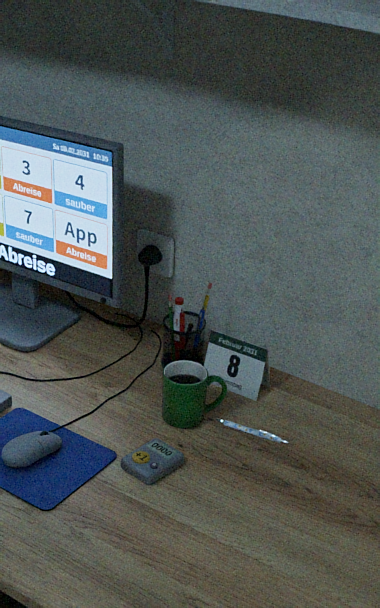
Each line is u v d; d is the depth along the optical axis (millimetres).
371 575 1361
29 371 1883
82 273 1852
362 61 1454
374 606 1308
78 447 1666
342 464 1585
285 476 1570
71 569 1422
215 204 1787
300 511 1494
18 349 1946
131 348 1934
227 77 1647
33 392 1822
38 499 1556
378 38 1416
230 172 1732
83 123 1925
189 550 1440
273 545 1434
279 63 1562
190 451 1644
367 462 1584
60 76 1911
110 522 1505
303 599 1334
